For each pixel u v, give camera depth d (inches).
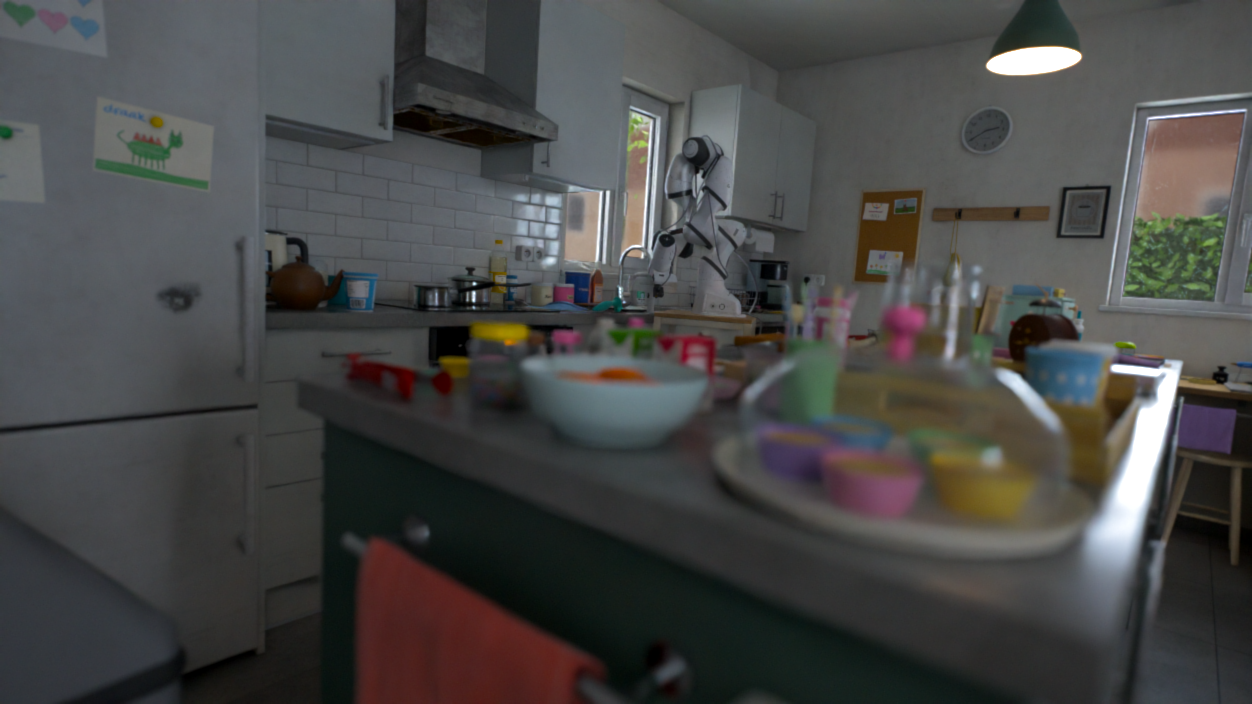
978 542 14.82
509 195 116.81
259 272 64.69
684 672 18.17
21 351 51.04
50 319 52.10
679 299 158.97
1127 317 133.89
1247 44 120.68
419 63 89.05
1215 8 123.25
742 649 17.11
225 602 64.59
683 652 18.31
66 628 24.25
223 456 62.83
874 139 165.04
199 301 59.73
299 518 72.69
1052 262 141.80
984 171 149.45
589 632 20.75
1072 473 22.39
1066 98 138.85
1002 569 14.31
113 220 54.33
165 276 57.53
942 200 155.46
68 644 24.36
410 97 82.32
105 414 55.52
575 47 106.89
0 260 49.52
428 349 83.29
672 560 18.47
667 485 18.67
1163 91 128.63
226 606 64.71
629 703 16.53
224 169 59.94
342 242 95.27
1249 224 123.04
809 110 175.74
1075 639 11.68
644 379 24.15
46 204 51.08
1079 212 137.96
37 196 50.62
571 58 106.54
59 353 52.77
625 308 113.67
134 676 26.26
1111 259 135.15
